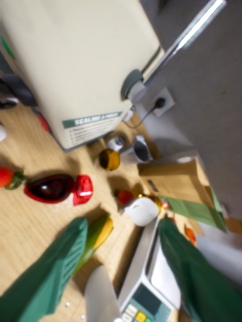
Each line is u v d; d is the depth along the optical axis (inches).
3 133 6.01
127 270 8.48
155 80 12.20
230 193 12.92
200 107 10.42
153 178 12.36
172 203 14.06
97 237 6.49
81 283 6.46
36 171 6.84
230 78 7.85
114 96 5.08
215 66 8.08
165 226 2.45
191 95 10.42
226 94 8.51
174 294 8.27
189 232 18.61
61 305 5.51
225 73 7.90
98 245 6.38
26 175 6.40
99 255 7.82
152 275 7.39
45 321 4.92
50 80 2.39
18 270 4.92
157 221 11.10
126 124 17.13
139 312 6.95
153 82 12.51
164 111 12.62
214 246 21.70
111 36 2.32
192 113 11.28
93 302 5.33
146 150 12.33
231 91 8.20
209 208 9.56
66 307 5.61
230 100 8.53
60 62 2.17
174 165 10.96
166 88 10.93
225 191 13.28
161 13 8.56
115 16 2.00
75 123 5.10
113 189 10.99
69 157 8.79
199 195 8.59
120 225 10.08
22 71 2.31
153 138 17.88
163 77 11.38
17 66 2.41
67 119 4.35
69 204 7.60
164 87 11.92
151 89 13.21
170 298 7.81
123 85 4.49
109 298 5.39
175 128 13.82
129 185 12.93
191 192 9.11
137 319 6.81
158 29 9.32
